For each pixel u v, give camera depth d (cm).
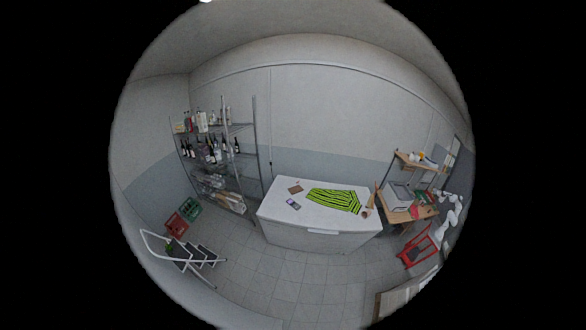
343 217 83.8
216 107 122.2
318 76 84.6
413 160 70.5
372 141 101.3
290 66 84.3
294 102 102.8
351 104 90.2
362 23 25.5
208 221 141.1
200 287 33.1
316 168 134.2
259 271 89.6
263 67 88.6
